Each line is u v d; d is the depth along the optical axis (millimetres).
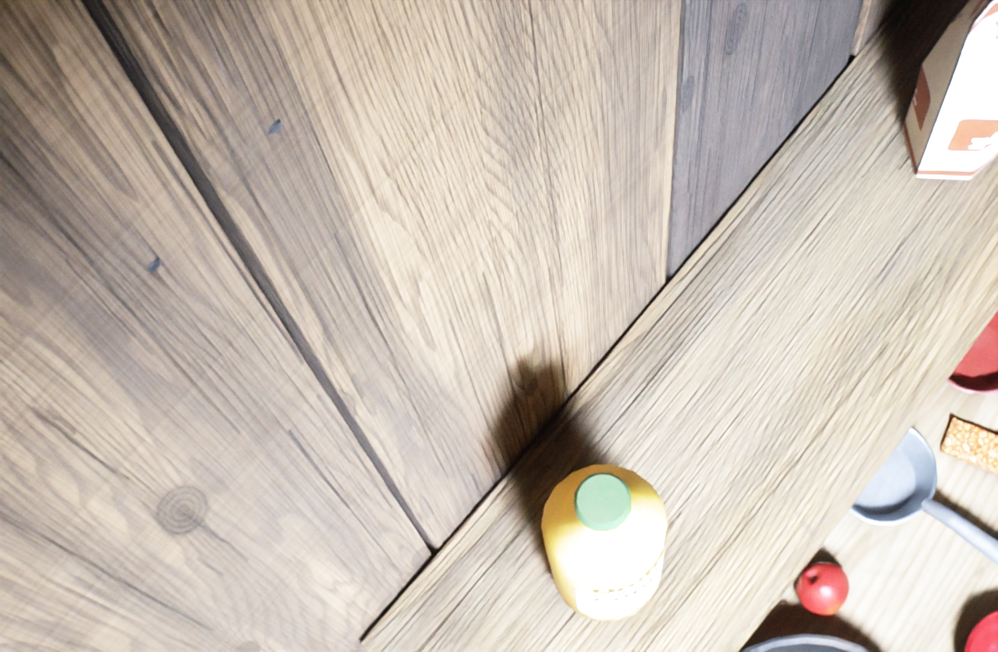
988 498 1775
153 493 612
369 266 649
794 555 1050
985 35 960
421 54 563
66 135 413
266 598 824
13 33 368
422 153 621
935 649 1712
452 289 755
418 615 1057
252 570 775
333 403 725
